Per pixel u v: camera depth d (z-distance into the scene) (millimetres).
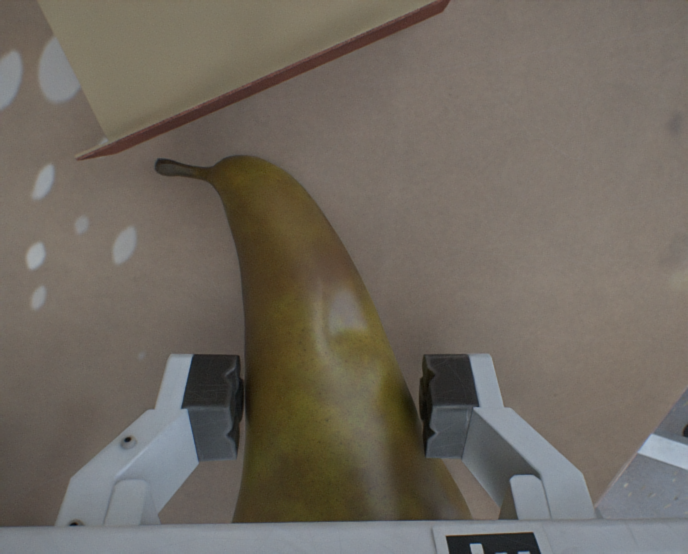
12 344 184
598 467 192
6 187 171
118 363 185
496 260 175
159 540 103
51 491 197
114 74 162
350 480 139
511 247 174
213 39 159
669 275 175
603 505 1164
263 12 157
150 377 186
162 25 158
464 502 160
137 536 104
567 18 158
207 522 199
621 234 172
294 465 141
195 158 169
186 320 181
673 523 109
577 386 185
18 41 161
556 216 171
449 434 142
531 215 171
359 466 139
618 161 167
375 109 164
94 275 178
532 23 158
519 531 106
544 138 166
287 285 145
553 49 160
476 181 169
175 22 158
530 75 162
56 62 162
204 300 179
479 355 148
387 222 172
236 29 158
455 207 171
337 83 163
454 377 142
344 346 145
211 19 158
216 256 176
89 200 172
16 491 197
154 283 178
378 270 176
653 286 176
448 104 164
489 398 138
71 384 187
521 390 186
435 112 164
